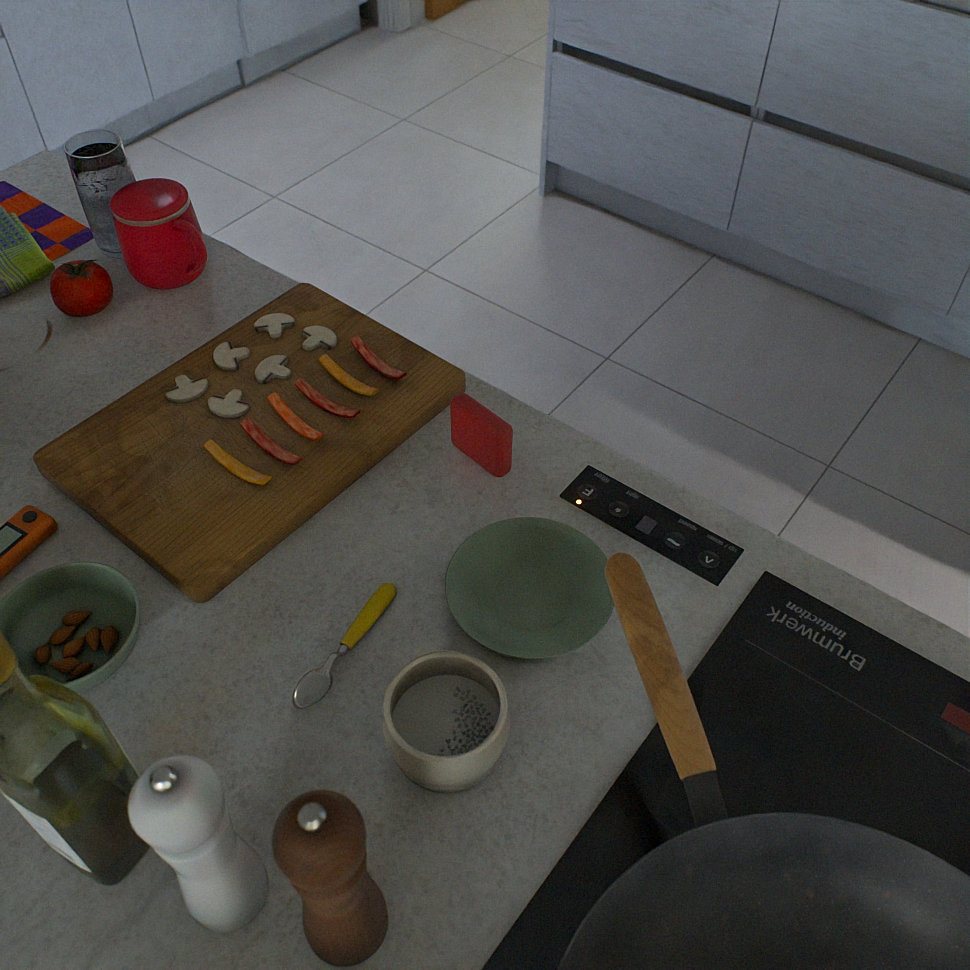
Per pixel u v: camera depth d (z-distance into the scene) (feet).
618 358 7.940
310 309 3.465
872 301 8.196
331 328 3.394
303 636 2.632
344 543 2.847
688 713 2.100
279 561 2.802
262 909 2.156
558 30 8.285
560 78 8.572
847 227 7.713
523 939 2.103
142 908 2.157
